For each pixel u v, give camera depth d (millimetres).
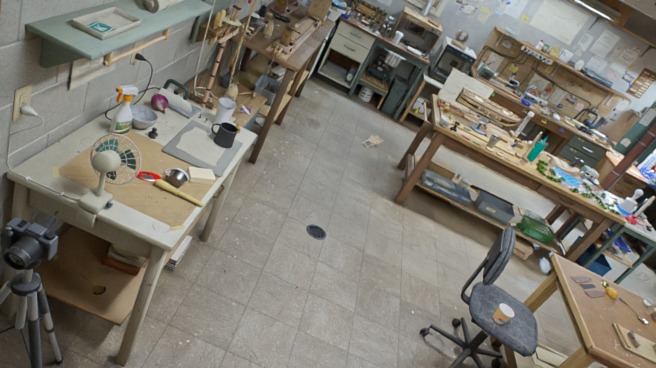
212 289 2522
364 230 3600
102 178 1557
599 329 2408
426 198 4491
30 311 1266
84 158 1757
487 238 4385
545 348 3067
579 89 5889
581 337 2444
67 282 1945
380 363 2623
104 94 1990
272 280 2766
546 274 4328
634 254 5743
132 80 2193
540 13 5567
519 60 5829
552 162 4256
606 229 4275
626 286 4892
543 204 5744
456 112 4174
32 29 1334
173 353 2138
